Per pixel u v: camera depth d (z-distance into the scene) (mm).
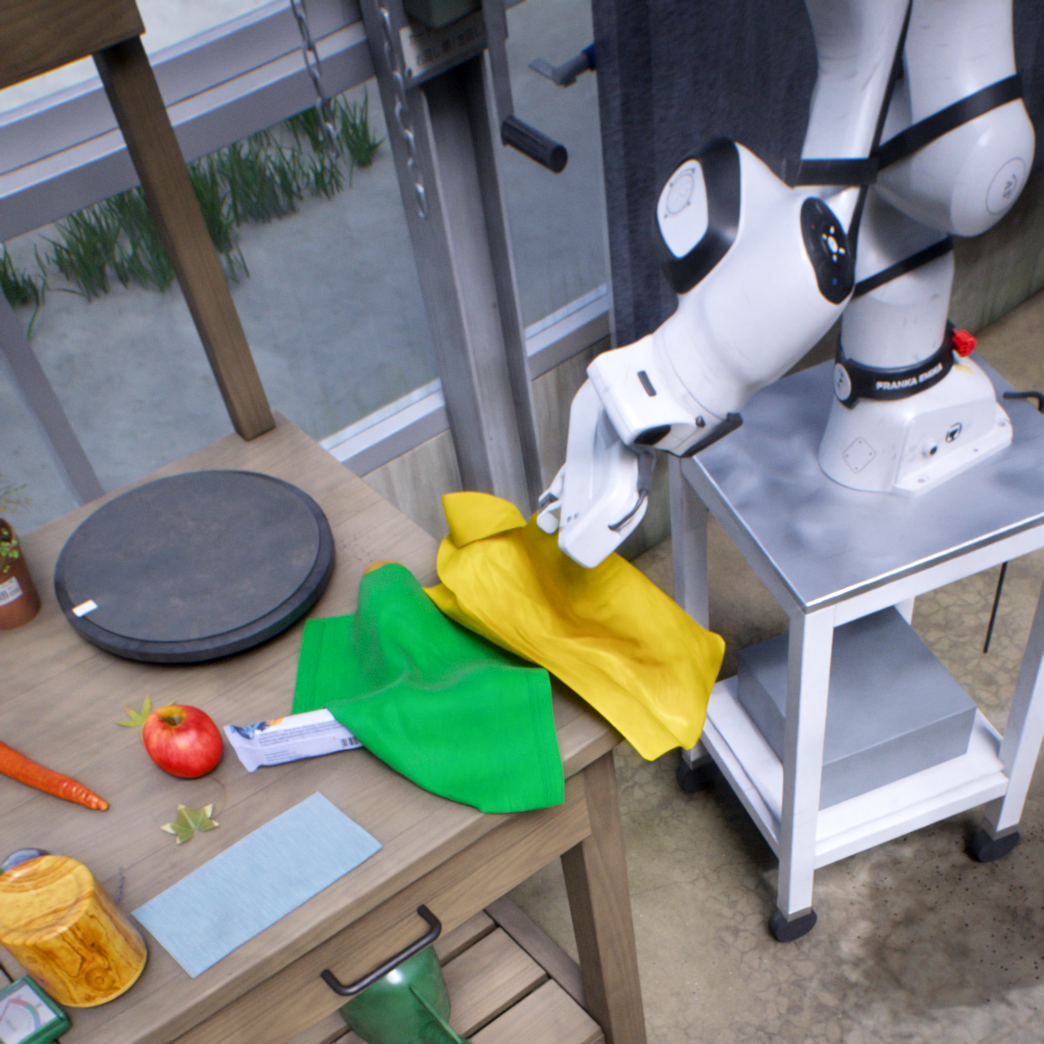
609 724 1269
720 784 2269
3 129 1580
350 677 1329
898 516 1573
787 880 1938
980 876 2112
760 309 1003
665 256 1048
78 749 1305
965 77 1265
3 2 1188
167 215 1370
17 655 1386
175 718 1242
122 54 1275
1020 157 1291
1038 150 2395
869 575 1522
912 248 1431
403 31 1636
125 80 1287
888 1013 1984
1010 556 1585
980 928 2056
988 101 1267
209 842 1225
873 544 1551
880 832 1924
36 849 1179
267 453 1549
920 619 2451
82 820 1252
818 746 1709
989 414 1601
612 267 1913
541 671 1244
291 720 1230
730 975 2046
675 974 2055
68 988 1090
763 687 1946
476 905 1330
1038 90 2318
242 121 1692
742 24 1820
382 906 1232
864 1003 1997
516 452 2187
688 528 1814
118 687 1350
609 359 1039
